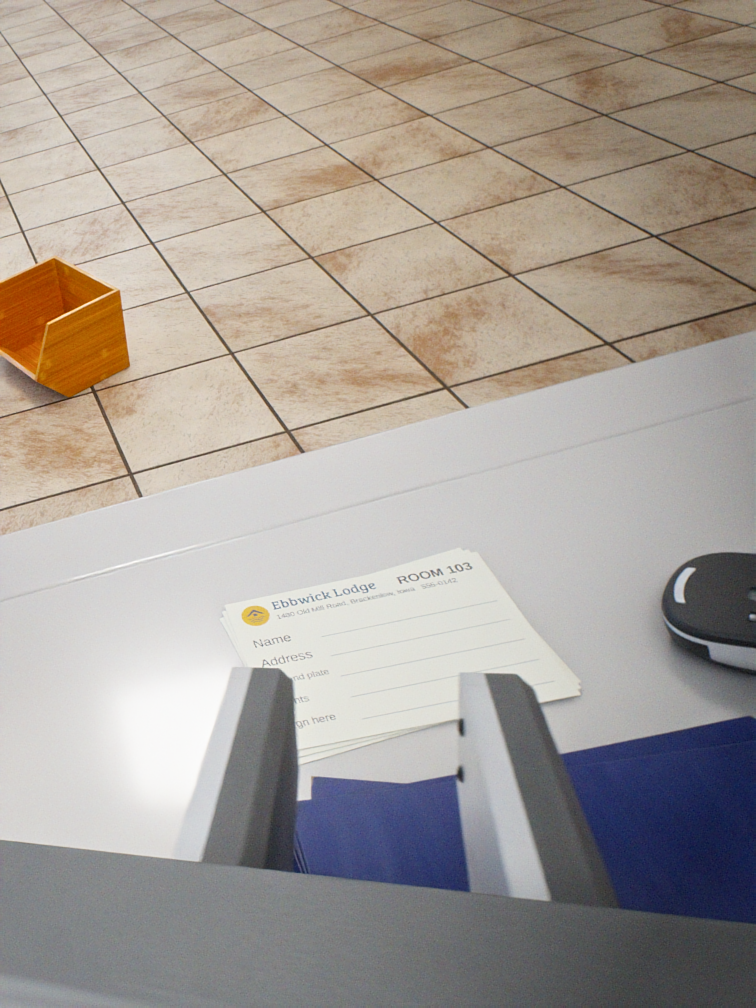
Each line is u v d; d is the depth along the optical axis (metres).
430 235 2.217
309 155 2.724
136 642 0.487
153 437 1.869
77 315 1.932
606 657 0.417
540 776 0.096
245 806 0.098
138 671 0.472
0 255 2.695
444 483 0.523
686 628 0.390
